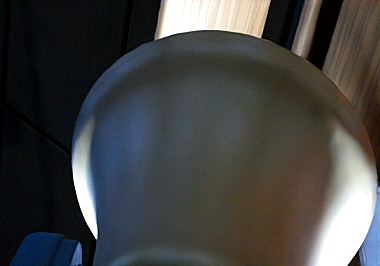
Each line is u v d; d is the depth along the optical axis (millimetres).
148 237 130
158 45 160
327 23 487
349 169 159
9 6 1869
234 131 147
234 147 145
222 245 128
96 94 168
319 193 153
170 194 138
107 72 167
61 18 1744
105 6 1633
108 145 161
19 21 1854
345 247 170
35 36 1830
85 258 1974
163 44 159
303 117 153
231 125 148
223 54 154
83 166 174
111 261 132
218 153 144
